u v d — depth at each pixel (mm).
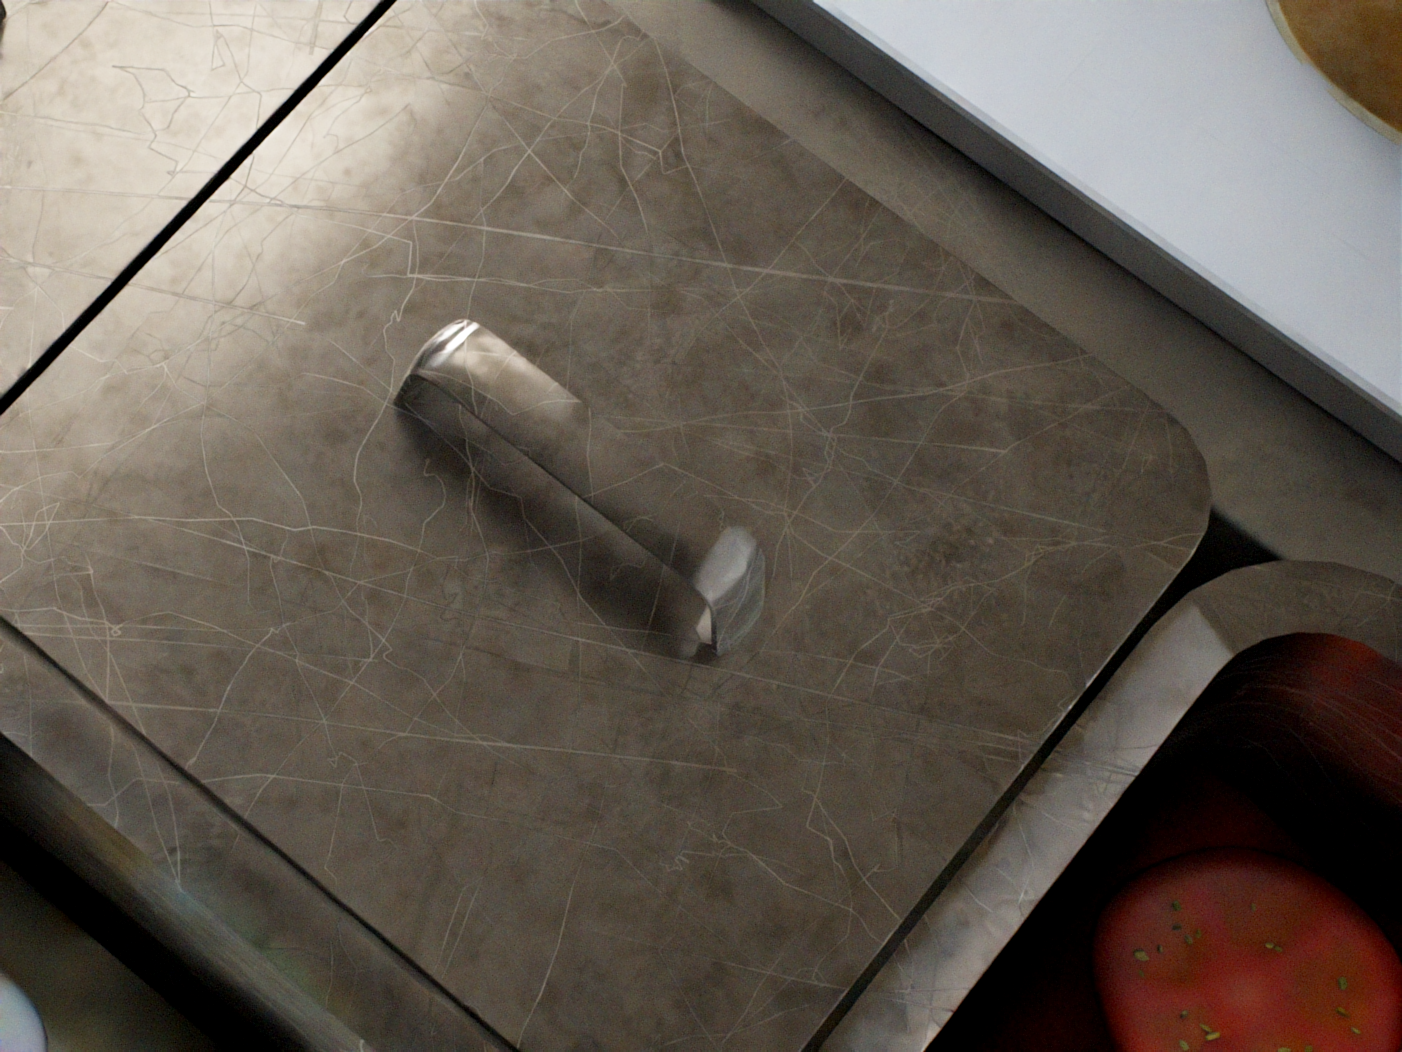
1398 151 503
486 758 474
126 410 495
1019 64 509
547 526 488
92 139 513
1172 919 522
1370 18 498
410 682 479
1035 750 476
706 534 461
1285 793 545
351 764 474
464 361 471
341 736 476
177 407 495
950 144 520
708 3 529
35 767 479
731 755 475
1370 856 541
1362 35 499
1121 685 481
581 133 514
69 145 513
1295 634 486
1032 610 484
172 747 475
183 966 529
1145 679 481
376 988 463
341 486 491
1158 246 498
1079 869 568
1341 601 486
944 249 507
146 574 485
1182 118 505
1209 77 508
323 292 503
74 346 499
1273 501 497
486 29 521
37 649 484
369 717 477
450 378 471
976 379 498
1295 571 488
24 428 494
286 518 489
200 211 508
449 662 480
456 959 463
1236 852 526
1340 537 495
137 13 522
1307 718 516
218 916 467
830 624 483
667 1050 458
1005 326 502
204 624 482
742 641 482
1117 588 485
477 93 517
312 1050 500
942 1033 555
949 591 485
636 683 479
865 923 466
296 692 478
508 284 504
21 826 537
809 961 463
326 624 482
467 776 473
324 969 464
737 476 492
